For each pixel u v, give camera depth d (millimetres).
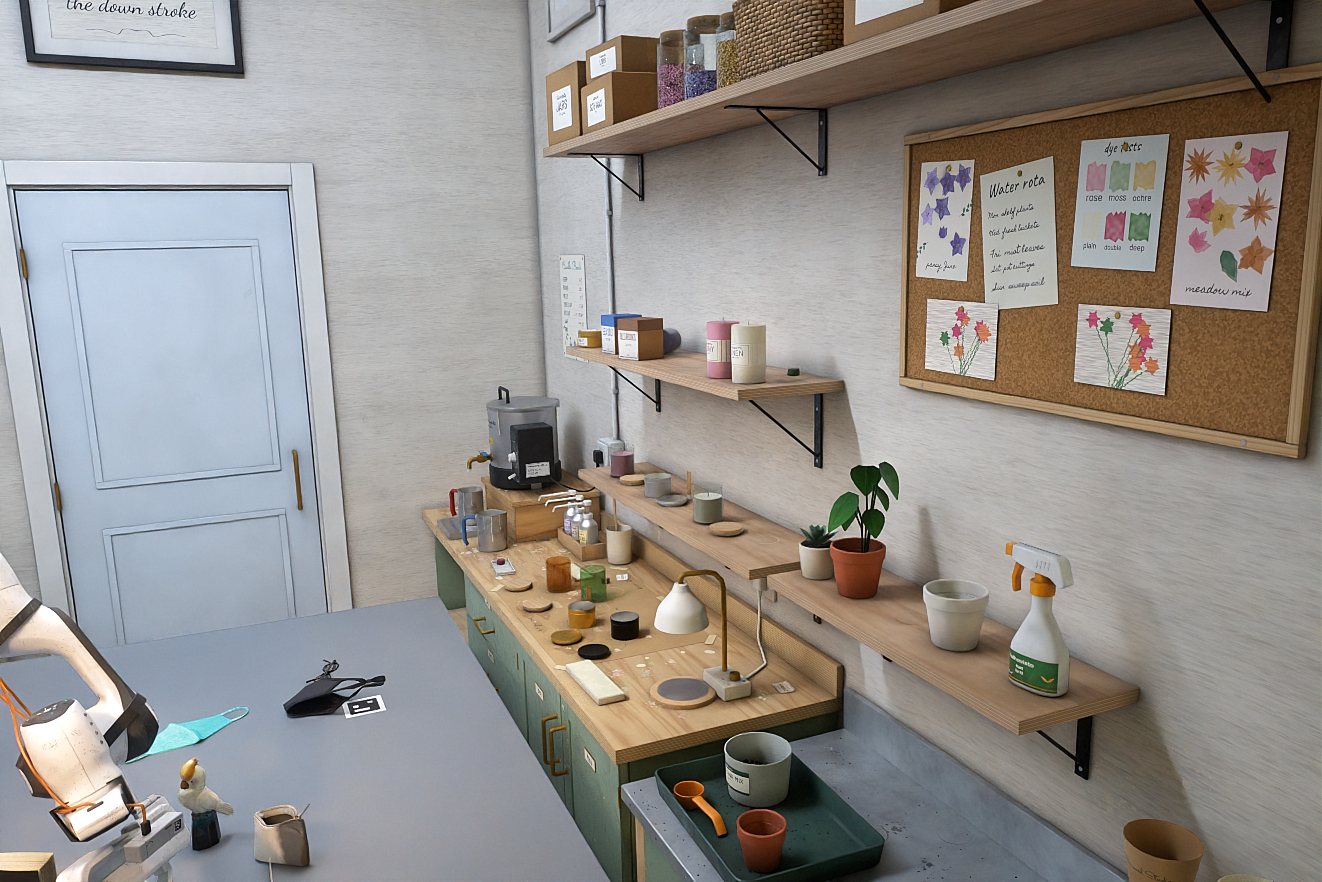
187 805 1724
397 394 3620
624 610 2609
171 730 2165
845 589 1751
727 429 2459
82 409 3225
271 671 2479
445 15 3470
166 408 3324
